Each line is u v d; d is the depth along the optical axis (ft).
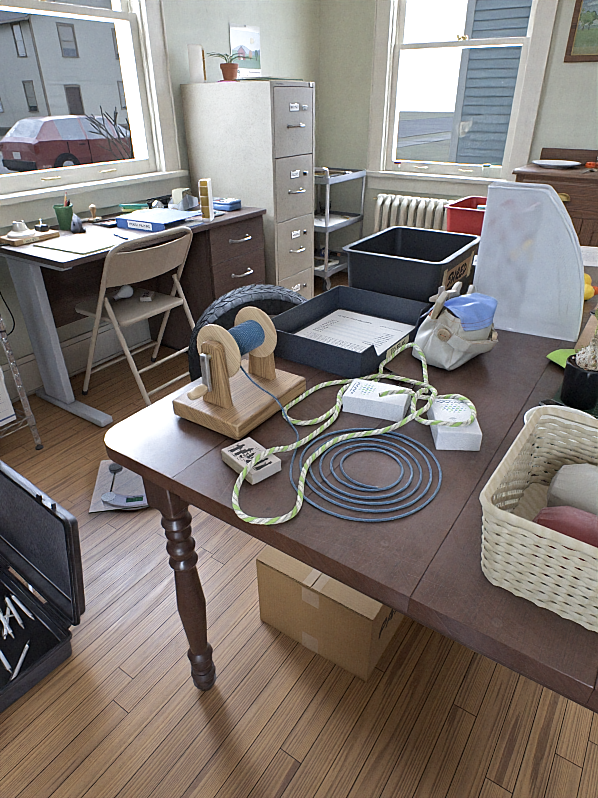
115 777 3.582
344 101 12.102
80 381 8.683
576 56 9.290
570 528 1.804
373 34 11.027
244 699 4.057
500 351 3.717
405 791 3.497
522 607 1.852
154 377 8.784
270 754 3.709
